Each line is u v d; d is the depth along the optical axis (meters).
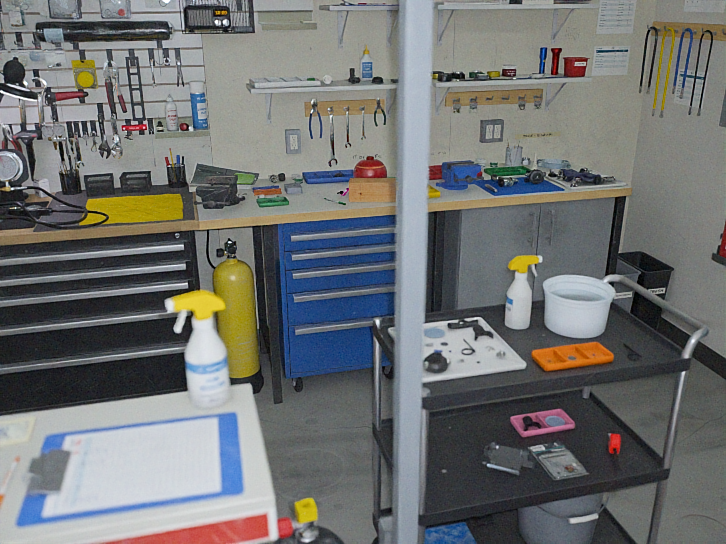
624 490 2.658
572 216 3.284
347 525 2.487
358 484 2.697
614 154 3.915
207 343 1.219
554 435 2.138
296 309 3.086
